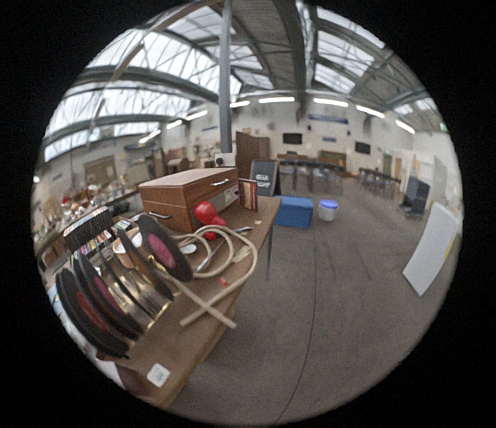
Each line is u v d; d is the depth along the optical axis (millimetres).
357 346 325
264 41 1539
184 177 505
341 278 936
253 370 375
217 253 373
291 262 1230
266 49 2038
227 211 644
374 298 615
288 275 1085
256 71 4043
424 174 1966
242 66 3851
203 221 412
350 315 585
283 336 586
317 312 704
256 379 311
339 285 874
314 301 798
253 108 7072
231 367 394
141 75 1608
